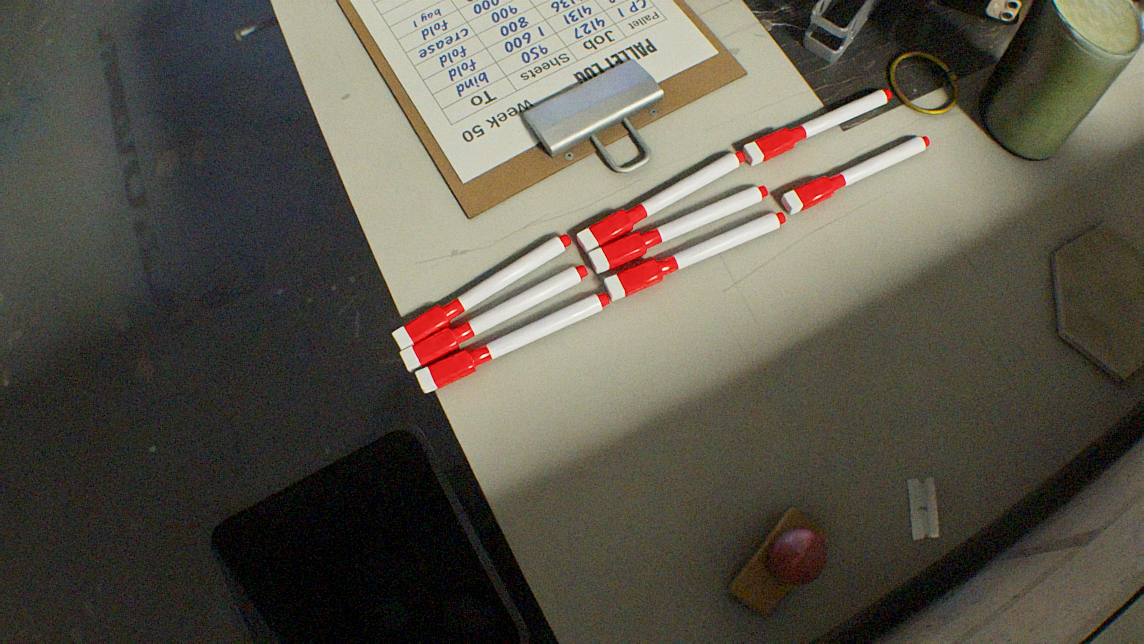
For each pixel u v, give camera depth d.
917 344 0.517
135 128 1.658
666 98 0.581
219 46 1.719
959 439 0.494
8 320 1.517
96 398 1.450
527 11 0.611
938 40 0.598
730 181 0.560
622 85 0.571
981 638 0.333
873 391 0.508
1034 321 0.518
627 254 0.534
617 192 0.560
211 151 1.622
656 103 0.578
